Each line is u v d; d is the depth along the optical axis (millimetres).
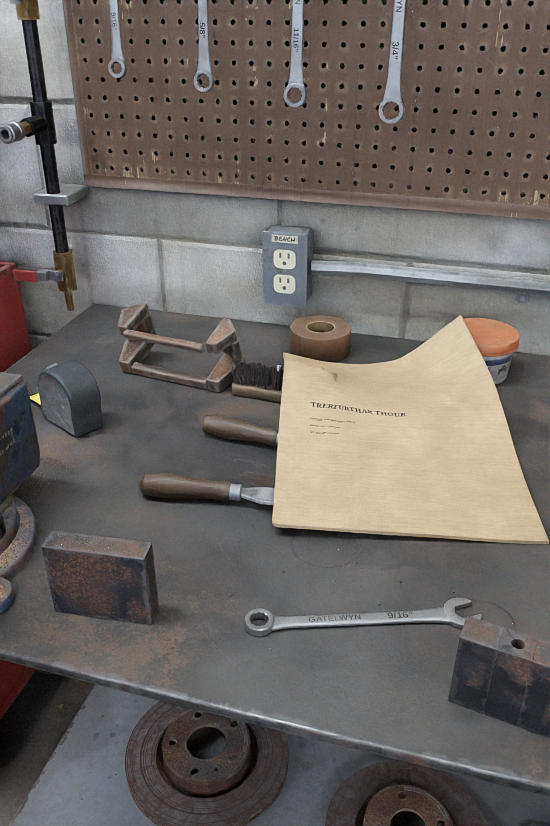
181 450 883
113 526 761
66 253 1195
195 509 785
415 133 1000
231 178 1103
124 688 593
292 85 961
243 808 1184
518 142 970
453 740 545
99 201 1210
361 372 1027
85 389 890
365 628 641
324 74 996
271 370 975
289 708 570
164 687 587
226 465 855
